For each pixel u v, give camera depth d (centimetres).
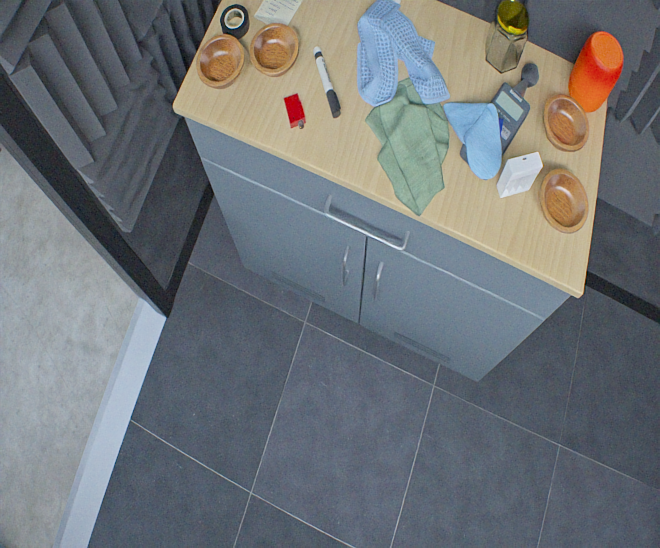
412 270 121.9
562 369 177.4
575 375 176.7
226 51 105.7
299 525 165.5
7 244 195.0
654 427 170.3
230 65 105.2
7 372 180.5
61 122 99.0
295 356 180.8
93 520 165.7
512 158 99.7
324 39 108.0
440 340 152.6
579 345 179.6
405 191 97.3
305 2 111.0
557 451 169.7
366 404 175.9
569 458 168.9
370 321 167.5
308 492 168.4
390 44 105.6
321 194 111.4
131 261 148.5
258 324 184.1
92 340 183.7
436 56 106.5
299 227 131.2
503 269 102.0
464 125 98.4
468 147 95.9
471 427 173.0
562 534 162.0
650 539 159.4
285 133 101.9
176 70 140.9
